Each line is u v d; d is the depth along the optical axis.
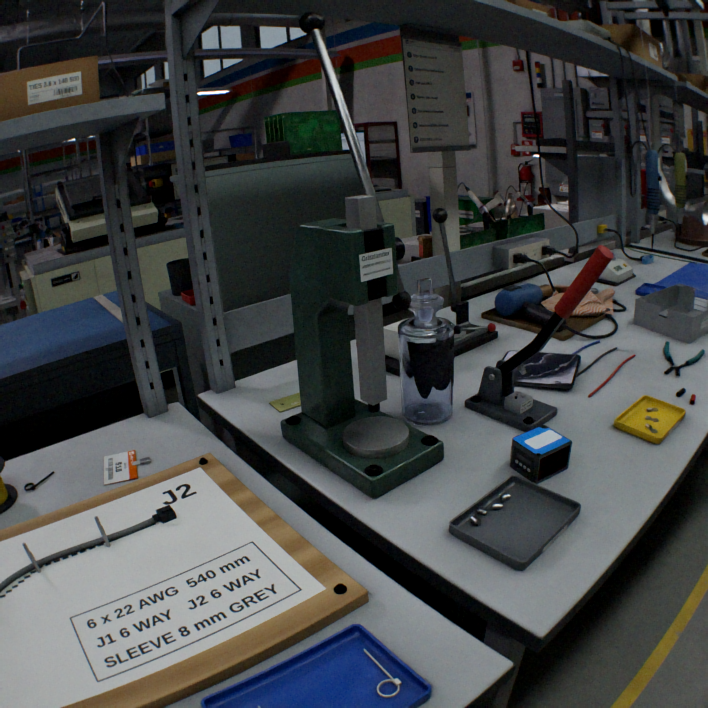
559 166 1.811
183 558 0.551
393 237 0.639
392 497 0.666
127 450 0.816
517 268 1.695
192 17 0.725
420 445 0.716
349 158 1.522
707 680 0.970
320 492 0.694
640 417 0.757
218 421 0.939
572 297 0.676
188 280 1.621
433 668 0.410
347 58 7.407
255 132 10.104
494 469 0.697
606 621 1.314
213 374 0.981
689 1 1.207
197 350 1.535
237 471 0.748
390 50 6.683
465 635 0.443
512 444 0.682
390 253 0.642
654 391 0.836
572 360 0.965
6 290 4.120
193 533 0.593
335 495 0.680
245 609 0.477
